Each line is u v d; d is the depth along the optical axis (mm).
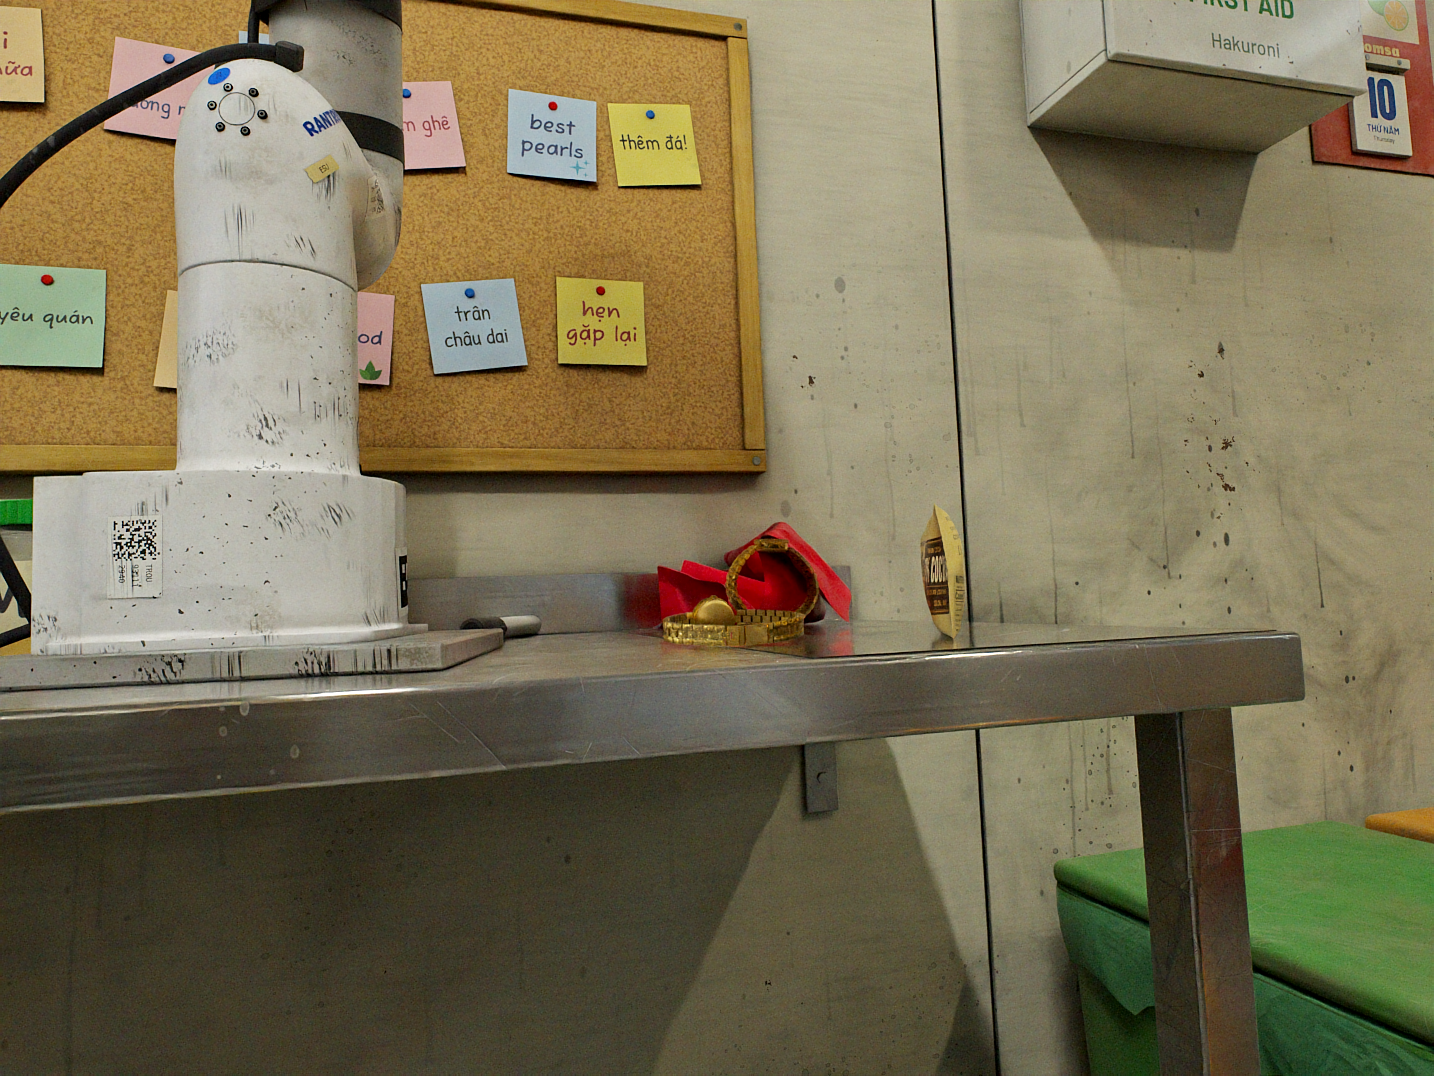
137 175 711
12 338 677
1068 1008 884
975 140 939
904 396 891
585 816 774
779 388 856
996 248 935
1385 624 1034
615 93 824
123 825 682
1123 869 773
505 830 756
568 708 307
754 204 847
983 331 922
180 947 685
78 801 267
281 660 350
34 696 311
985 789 880
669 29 841
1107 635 407
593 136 814
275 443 415
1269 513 1002
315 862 715
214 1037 686
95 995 668
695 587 683
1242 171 1033
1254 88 899
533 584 764
